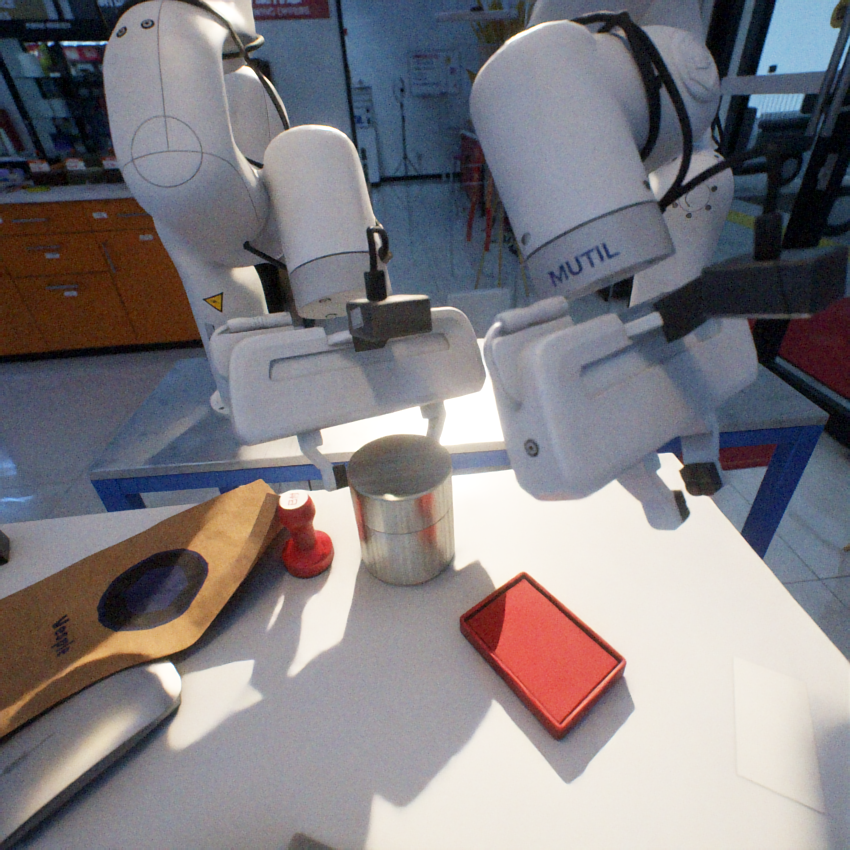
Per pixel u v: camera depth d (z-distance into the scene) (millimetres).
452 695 302
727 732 280
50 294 2558
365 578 379
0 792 254
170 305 2656
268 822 254
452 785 263
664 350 268
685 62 270
